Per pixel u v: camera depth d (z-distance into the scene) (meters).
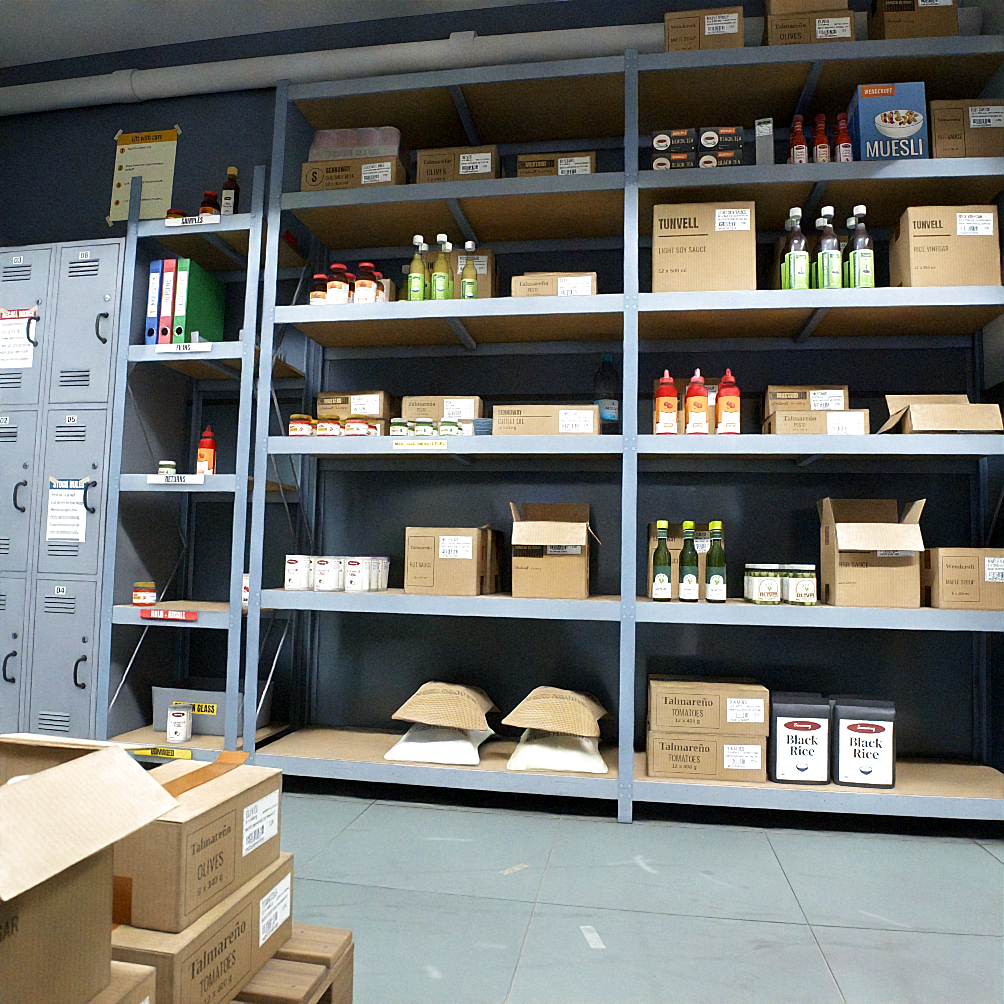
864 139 2.250
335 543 2.861
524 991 1.288
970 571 2.107
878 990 1.293
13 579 2.579
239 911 1.015
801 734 2.152
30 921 0.676
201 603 2.742
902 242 2.261
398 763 2.294
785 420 2.223
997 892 1.691
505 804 2.310
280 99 2.521
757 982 1.323
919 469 2.522
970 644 2.473
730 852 1.945
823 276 2.232
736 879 1.774
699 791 2.131
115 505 2.501
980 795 2.038
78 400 2.591
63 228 3.176
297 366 2.944
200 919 0.952
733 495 2.638
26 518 2.589
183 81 2.985
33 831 0.628
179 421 2.956
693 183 2.271
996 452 2.072
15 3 2.899
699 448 2.207
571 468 2.715
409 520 2.821
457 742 2.344
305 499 2.884
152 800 0.770
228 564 2.926
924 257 2.194
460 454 2.575
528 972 1.350
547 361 2.783
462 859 1.871
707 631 2.616
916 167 2.167
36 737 0.880
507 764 2.276
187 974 0.889
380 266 2.921
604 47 2.713
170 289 2.608
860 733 2.127
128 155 3.149
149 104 3.156
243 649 2.889
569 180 2.335
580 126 2.725
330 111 2.660
